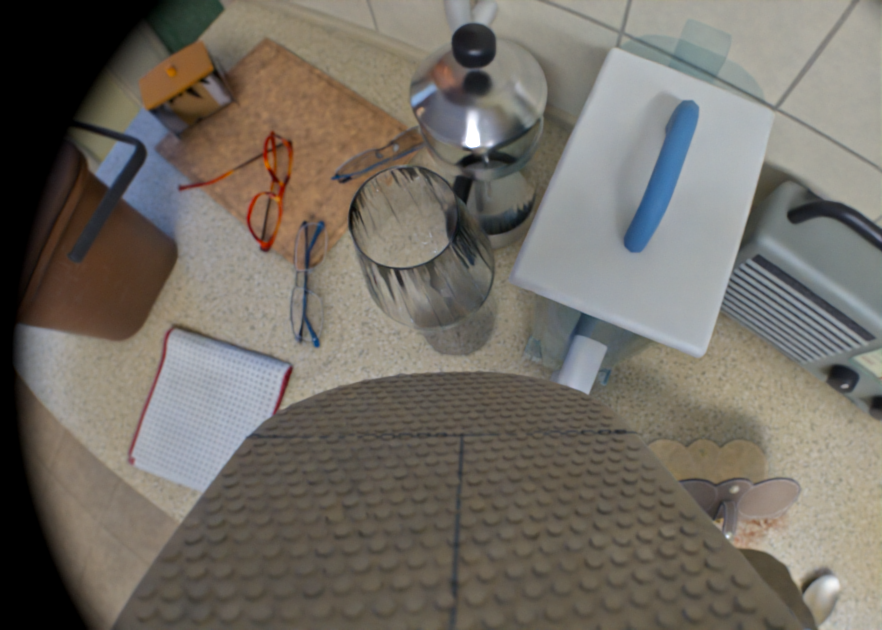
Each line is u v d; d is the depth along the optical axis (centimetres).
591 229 21.9
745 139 23.2
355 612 5.7
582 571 6.7
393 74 51.5
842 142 35.5
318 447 9.8
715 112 23.4
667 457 44.3
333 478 8.7
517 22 41.2
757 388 46.1
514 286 47.2
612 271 21.5
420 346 45.8
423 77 30.8
